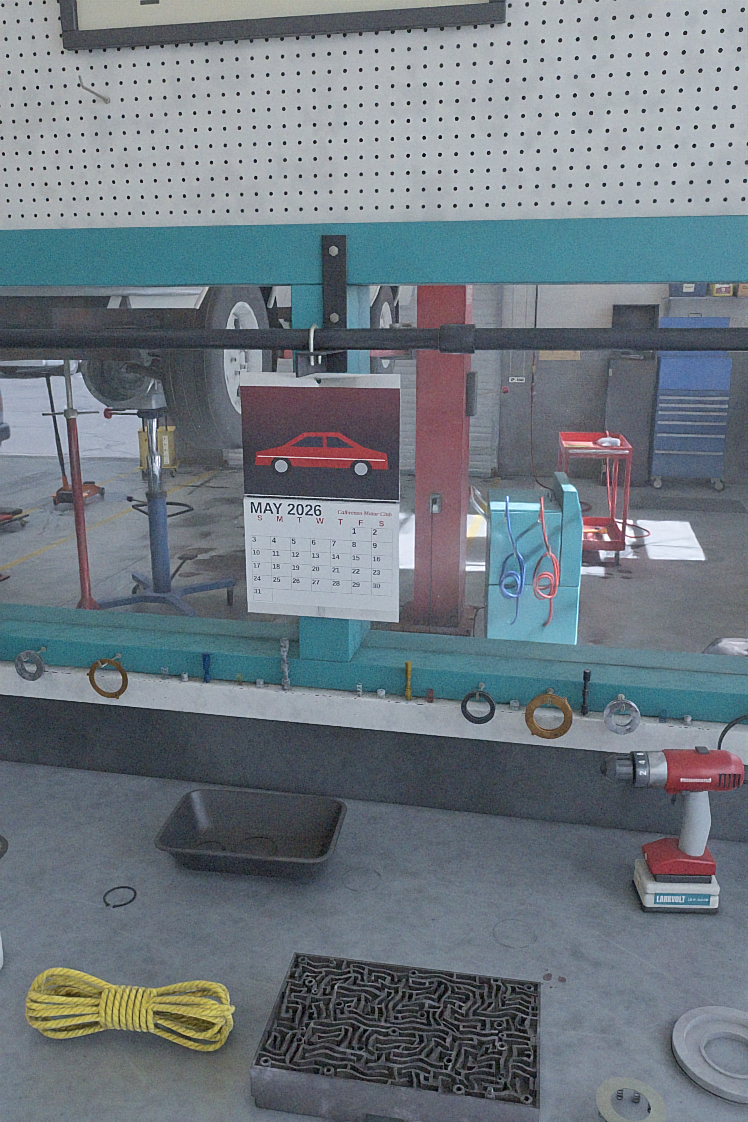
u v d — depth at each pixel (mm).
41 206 1615
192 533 7626
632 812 1646
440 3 1396
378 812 1717
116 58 1524
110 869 1545
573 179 1425
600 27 1365
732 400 9465
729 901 1460
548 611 4532
